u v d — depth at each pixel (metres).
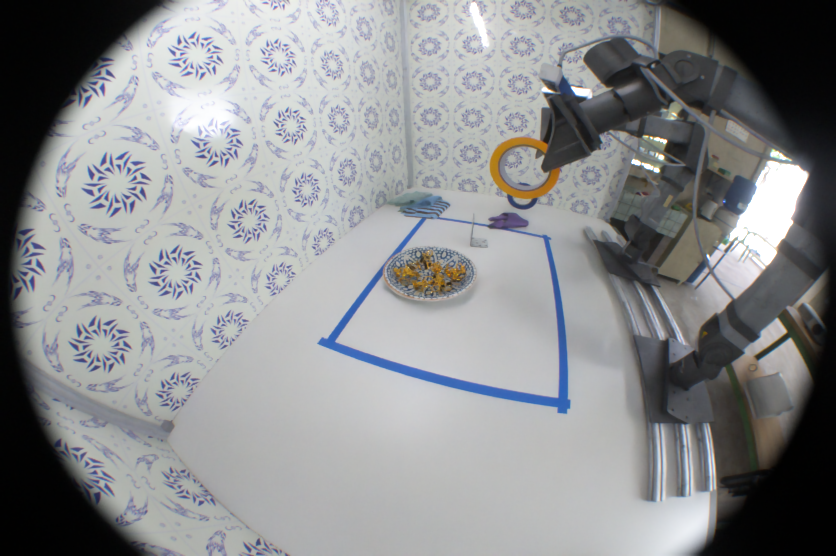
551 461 0.206
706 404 0.173
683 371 0.208
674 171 0.278
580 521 0.127
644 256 1.498
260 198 0.357
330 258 0.576
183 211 0.221
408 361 0.349
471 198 0.900
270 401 0.282
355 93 0.461
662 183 0.322
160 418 0.192
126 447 0.092
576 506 0.147
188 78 0.121
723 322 0.146
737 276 1.547
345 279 0.508
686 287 1.429
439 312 0.427
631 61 0.097
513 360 0.340
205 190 0.244
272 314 0.426
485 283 0.486
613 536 0.092
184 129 0.165
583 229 0.708
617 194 0.680
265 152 0.322
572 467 0.193
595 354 0.329
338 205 0.601
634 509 0.113
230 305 0.351
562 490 0.170
